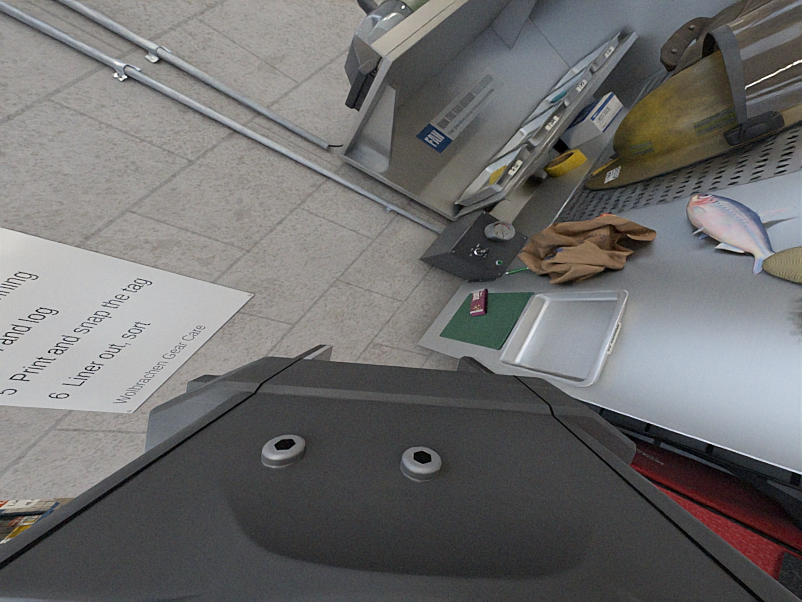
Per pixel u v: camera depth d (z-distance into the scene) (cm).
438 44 45.0
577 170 75.0
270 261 55.1
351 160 57.5
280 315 56.5
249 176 52.6
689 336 29.4
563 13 76.6
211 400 5.9
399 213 68.2
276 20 53.3
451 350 57.4
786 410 21.4
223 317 51.6
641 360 31.0
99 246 43.4
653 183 50.2
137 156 45.0
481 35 71.7
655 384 28.5
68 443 43.0
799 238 28.7
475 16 50.2
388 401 6.0
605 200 56.7
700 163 45.7
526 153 61.3
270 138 53.9
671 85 42.1
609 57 74.8
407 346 71.4
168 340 48.0
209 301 50.4
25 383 40.4
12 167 38.9
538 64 82.6
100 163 43.0
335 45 58.7
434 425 5.1
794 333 24.1
